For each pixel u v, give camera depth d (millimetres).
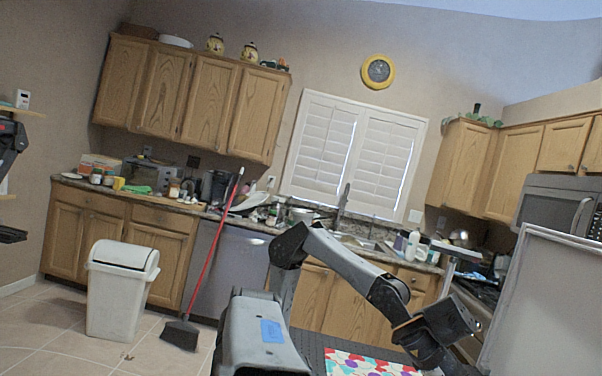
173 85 2766
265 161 2831
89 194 2528
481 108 3092
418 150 3089
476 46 3043
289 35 3037
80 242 2566
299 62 3058
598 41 3038
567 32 3029
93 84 2759
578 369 891
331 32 3035
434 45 3044
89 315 2122
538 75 3063
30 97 2142
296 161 3110
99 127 3015
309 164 3112
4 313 2178
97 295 2108
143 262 2140
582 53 3046
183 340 2345
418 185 3154
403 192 3124
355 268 648
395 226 3127
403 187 3120
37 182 2384
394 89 3078
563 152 1978
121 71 2755
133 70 2755
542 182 2009
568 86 3071
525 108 2722
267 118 2789
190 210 2531
